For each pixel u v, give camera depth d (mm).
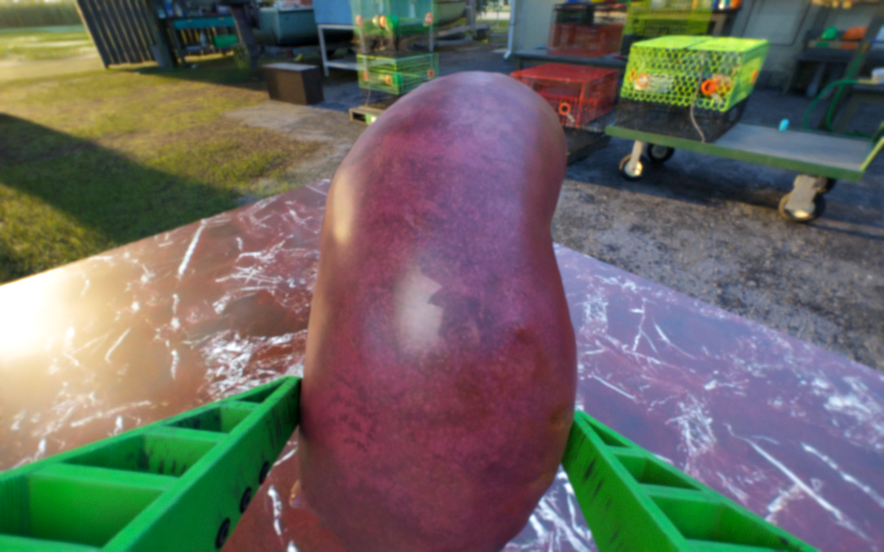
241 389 324
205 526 62
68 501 56
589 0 6409
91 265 482
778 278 1944
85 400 319
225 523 68
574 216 2520
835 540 227
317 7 6355
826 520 235
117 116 4992
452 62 7983
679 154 3381
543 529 235
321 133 4158
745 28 5390
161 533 51
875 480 253
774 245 2186
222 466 65
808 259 2069
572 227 2405
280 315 398
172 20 8175
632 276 436
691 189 2804
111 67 8677
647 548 62
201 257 491
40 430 298
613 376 326
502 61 7923
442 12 8821
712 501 68
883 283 1891
